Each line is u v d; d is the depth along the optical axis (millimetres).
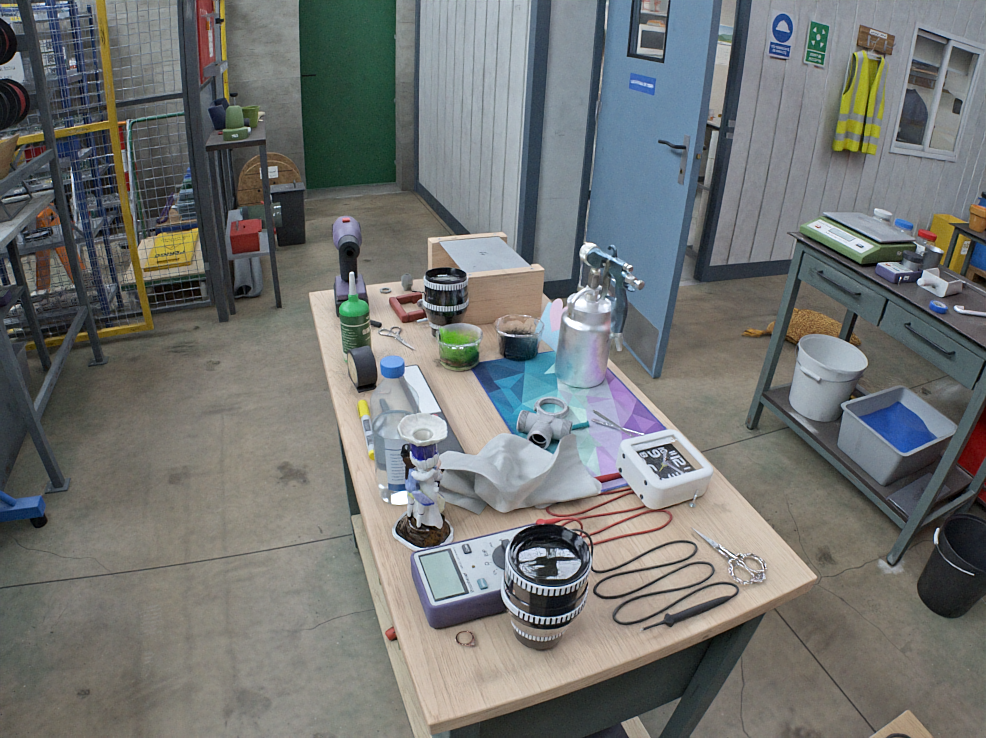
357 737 1278
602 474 902
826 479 2159
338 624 1563
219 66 2505
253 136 2779
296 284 3456
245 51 4158
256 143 2703
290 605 1601
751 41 3014
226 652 1438
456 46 3729
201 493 1953
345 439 947
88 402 2344
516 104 2999
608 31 2683
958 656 1426
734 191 3509
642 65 2444
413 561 686
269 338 2898
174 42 3902
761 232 3758
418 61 4619
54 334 2841
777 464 2236
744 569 743
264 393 2494
